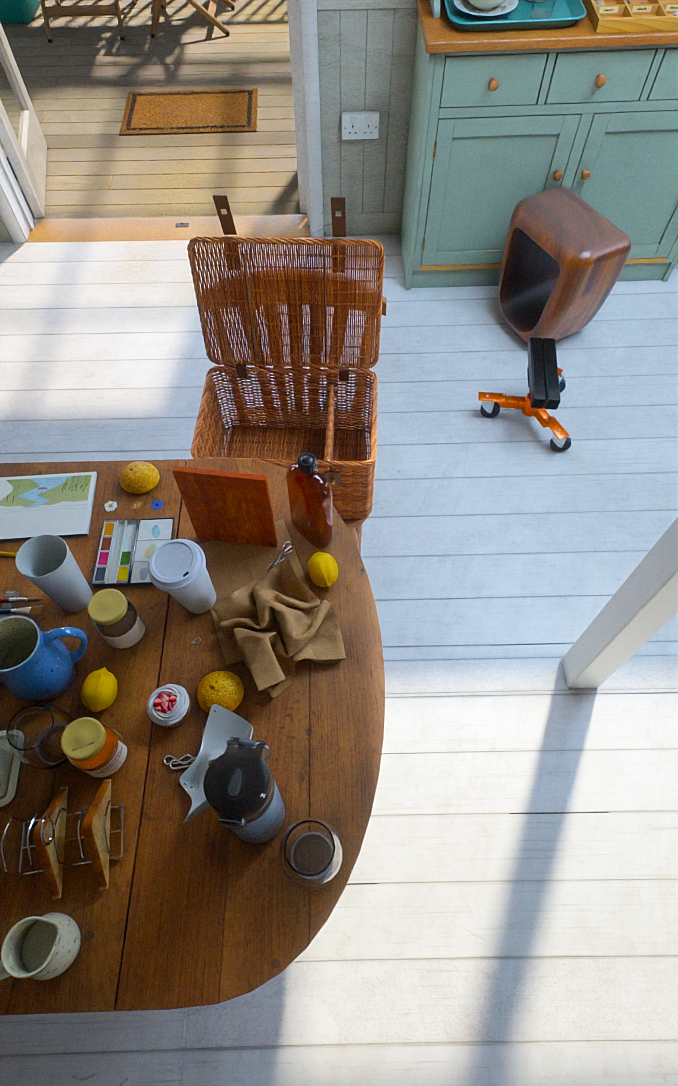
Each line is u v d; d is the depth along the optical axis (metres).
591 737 1.736
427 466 2.215
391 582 1.985
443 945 1.500
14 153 2.727
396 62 2.328
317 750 0.994
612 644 1.526
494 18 2.001
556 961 1.482
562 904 1.539
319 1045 1.412
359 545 1.853
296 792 0.963
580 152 2.233
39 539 1.028
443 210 2.404
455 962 1.483
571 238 2.119
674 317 2.575
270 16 4.008
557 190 2.252
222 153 3.238
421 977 1.469
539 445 2.254
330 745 0.997
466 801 1.657
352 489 1.475
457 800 1.659
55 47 3.831
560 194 2.239
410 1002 1.447
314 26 2.219
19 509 1.221
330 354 1.511
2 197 2.711
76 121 3.408
